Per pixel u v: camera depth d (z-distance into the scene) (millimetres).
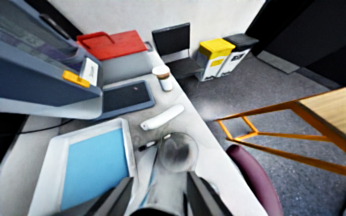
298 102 283
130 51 228
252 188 217
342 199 678
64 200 159
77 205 156
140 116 243
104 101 253
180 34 758
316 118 260
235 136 967
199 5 662
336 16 852
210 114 1123
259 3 778
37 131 198
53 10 455
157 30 677
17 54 73
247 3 749
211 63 1003
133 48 235
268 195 203
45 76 87
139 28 683
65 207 155
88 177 174
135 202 155
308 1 952
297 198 698
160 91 285
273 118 1038
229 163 174
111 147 201
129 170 156
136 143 207
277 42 1292
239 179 161
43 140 205
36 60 83
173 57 1059
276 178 767
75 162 190
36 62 82
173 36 753
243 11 801
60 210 153
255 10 826
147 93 256
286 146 884
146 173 176
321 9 897
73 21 546
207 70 1124
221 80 1412
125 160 185
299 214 656
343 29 854
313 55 1078
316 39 1006
